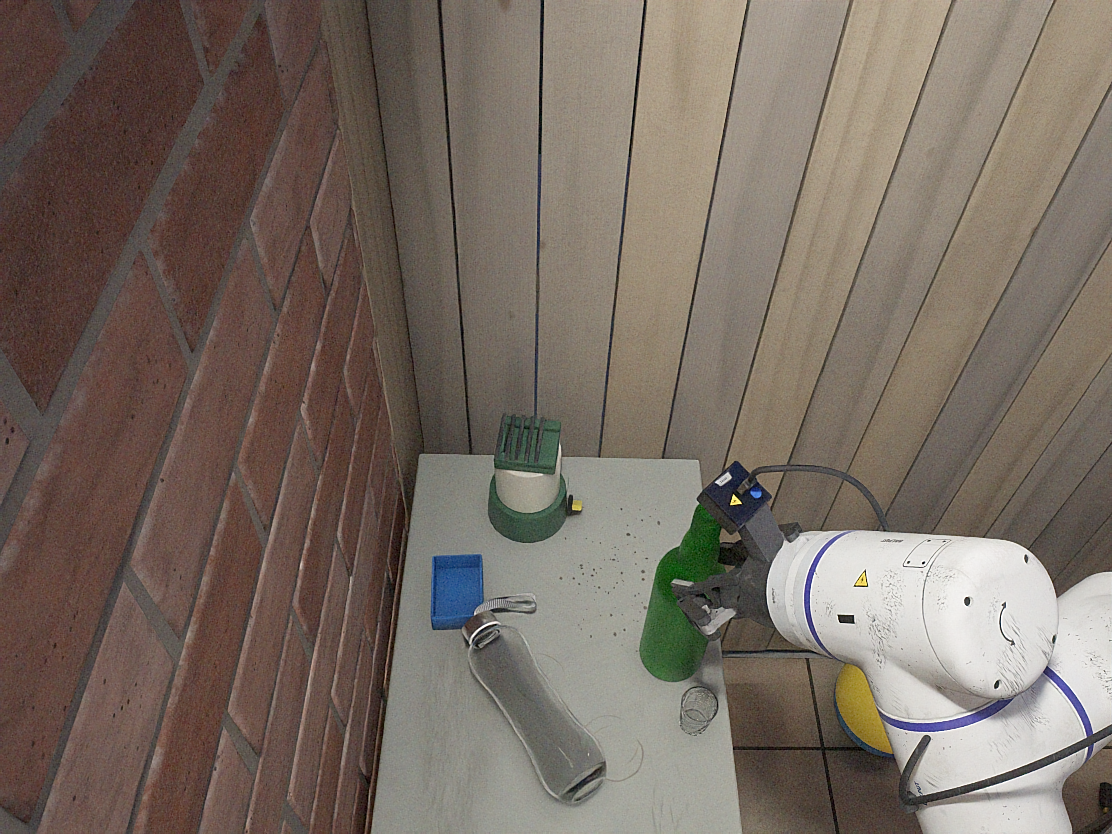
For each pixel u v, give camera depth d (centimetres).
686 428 135.7
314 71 68.5
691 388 128.9
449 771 94.8
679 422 134.6
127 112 38.4
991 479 145.2
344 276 80.9
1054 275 112.0
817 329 119.7
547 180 102.1
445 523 115.0
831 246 109.0
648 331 120.2
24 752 31.0
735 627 184.1
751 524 71.7
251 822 57.4
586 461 122.2
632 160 100.0
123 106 38.0
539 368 125.7
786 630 69.2
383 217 99.6
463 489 118.6
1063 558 164.0
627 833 91.2
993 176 101.0
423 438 137.7
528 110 95.3
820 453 139.9
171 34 42.6
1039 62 90.4
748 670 192.7
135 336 39.6
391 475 110.7
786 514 152.8
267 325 59.1
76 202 34.4
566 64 91.3
